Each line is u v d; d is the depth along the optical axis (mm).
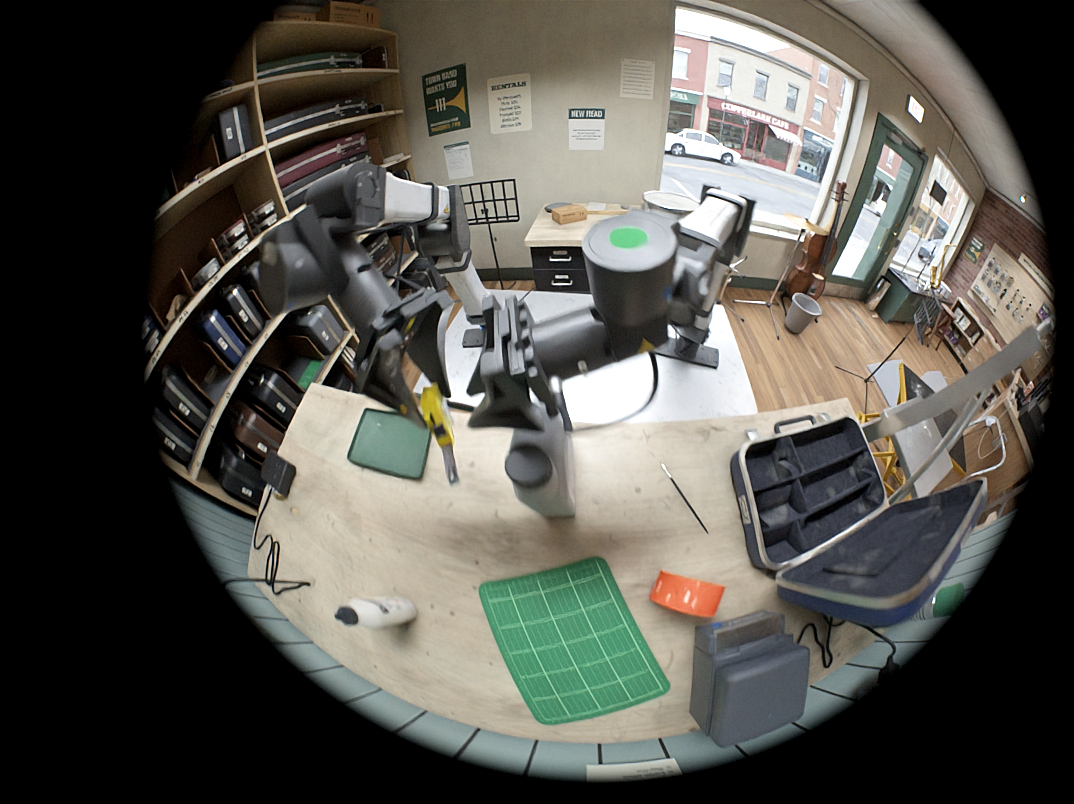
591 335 197
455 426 471
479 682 118
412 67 939
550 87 1225
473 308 573
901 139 937
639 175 1682
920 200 1286
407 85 1030
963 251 1382
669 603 206
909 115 742
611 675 155
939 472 251
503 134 1436
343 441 393
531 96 1261
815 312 1775
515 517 357
